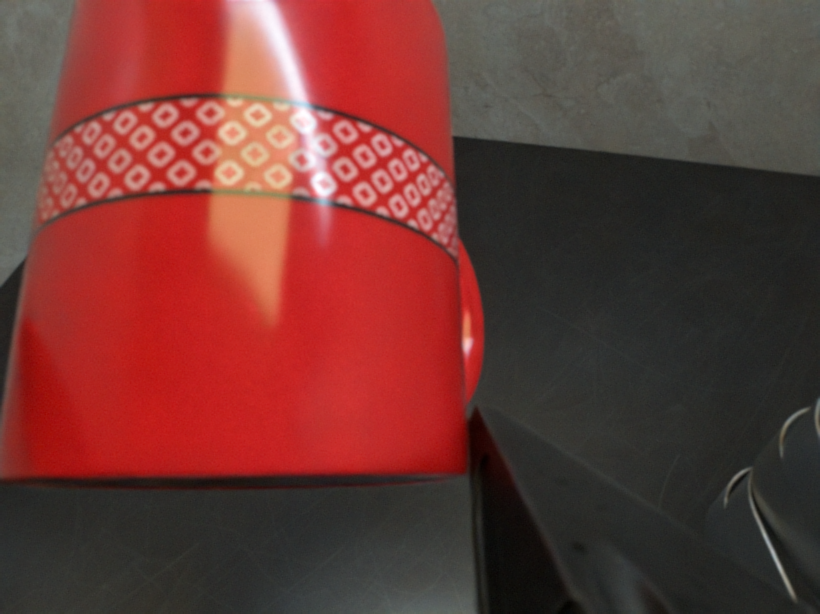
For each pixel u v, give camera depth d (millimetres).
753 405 508
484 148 759
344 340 85
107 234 86
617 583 69
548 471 91
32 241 98
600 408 508
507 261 625
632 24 641
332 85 96
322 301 85
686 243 642
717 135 712
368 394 85
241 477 147
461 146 762
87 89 97
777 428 493
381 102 101
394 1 110
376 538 436
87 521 444
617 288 599
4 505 451
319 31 98
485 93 729
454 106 749
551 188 705
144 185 87
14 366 91
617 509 84
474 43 687
